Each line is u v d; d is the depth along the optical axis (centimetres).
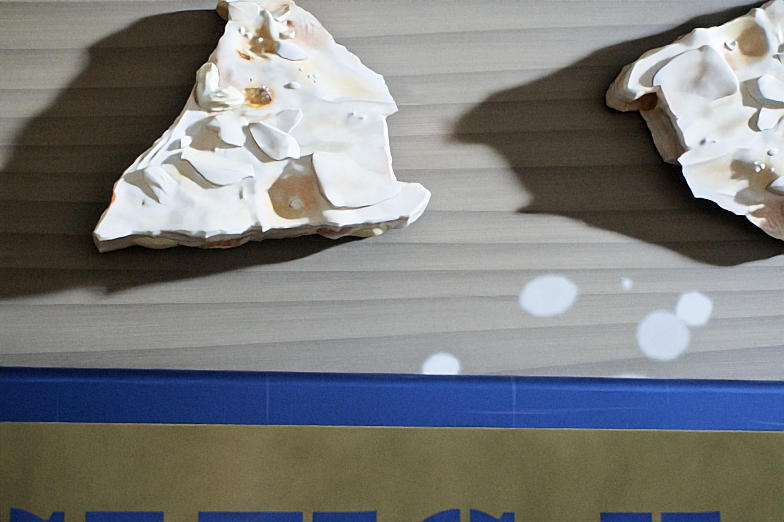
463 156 26.4
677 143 26.4
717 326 26.7
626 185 26.9
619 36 27.4
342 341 25.4
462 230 26.2
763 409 25.2
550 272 26.3
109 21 25.8
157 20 25.9
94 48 25.6
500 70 26.9
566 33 27.2
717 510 24.6
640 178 26.9
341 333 25.4
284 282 25.4
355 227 24.9
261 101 25.1
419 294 25.8
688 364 26.4
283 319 25.3
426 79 26.6
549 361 26.0
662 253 26.7
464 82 26.7
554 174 26.7
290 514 23.3
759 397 25.3
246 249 25.4
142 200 24.2
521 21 27.1
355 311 25.5
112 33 25.7
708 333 26.6
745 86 26.5
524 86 26.9
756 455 24.9
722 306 26.7
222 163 24.5
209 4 26.1
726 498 24.7
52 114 25.3
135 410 23.4
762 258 27.1
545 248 26.4
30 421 23.1
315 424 23.8
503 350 25.9
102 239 23.8
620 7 27.5
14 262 24.7
